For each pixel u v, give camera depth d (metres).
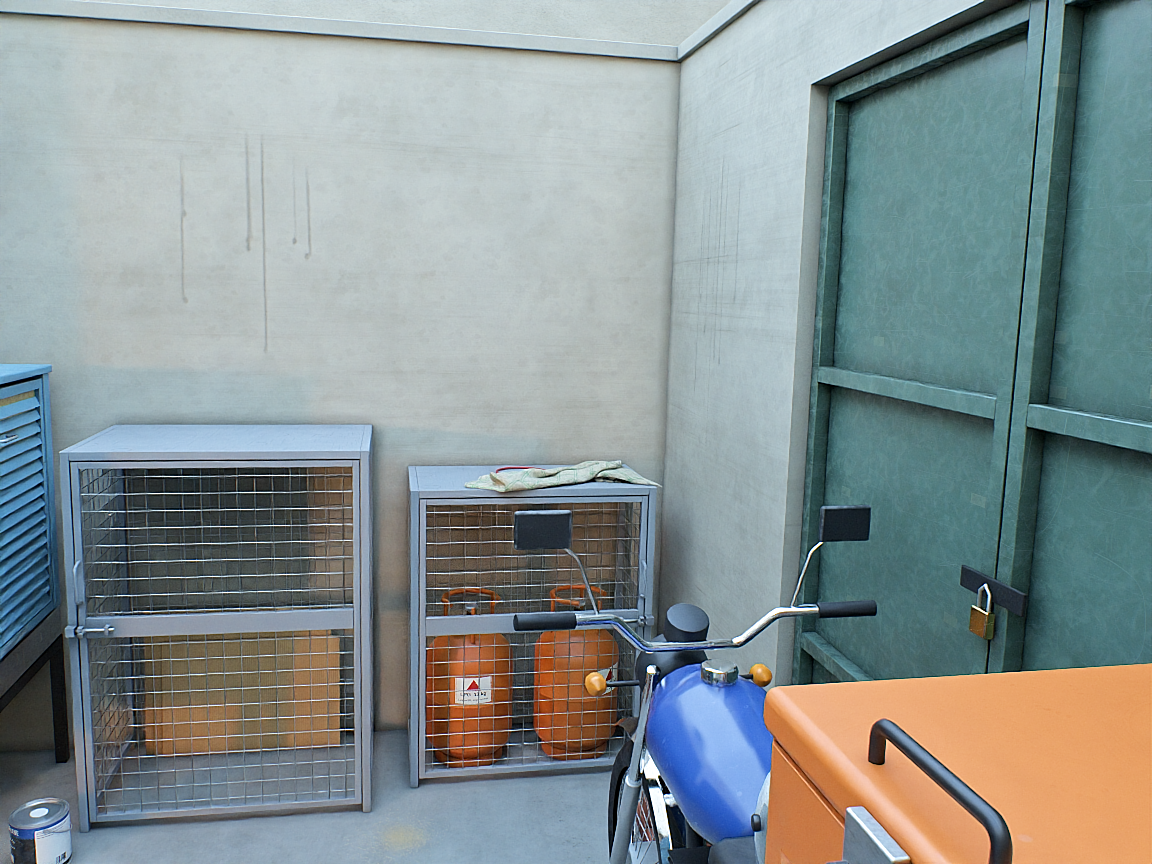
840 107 2.270
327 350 3.232
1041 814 0.689
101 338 3.089
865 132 2.199
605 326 3.405
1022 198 1.591
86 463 2.618
